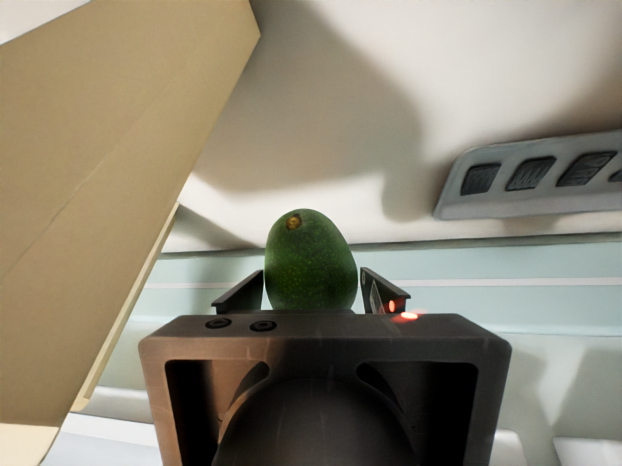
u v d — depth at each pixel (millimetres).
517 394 281
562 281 304
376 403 61
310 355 63
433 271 347
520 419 269
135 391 309
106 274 70
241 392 69
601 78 205
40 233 57
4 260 51
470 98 227
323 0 183
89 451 279
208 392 85
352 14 188
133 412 294
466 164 281
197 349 65
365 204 349
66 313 60
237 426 57
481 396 62
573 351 292
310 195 345
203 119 119
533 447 255
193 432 83
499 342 58
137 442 260
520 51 196
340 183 322
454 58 204
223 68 141
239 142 287
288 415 52
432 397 78
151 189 87
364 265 375
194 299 407
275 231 133
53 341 57
